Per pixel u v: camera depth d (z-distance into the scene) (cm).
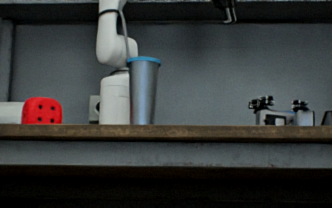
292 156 196.9
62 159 202.4
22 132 200.3
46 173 256.8
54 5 269.3
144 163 200.1
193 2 263.1
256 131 194.6
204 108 274.1
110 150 201.7
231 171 242.9
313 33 276.1
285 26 277.6
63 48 283.8
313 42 275.4
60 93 280.3
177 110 274.9
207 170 242.4
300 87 272.5
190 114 274.1
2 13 278.2
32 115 210.9
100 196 263.4
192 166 198.9
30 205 272.7
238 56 277.0
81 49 283.1
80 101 279.0
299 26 277.2
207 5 265.3
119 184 263.6
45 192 265.5
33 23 287.0
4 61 280.1
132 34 282.4
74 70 281.6
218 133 195.4
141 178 261.3
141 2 264.5
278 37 277.0
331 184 257.0
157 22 282.5
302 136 193.2
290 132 193.7
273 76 274.2
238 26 279.3
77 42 283.8
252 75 275.0
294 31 276.9
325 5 262.3
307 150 196.9
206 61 277.7
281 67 274.6
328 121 200.4
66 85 280.7
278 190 258.2
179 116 274.4
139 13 274.4
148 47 280.8
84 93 279.4
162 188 262.0
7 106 243.6
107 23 244.8
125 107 240.3
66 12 275.5
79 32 284.5
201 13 272.7
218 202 266.7
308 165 196.1
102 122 239.8
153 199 262.1
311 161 196.2
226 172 245.0
